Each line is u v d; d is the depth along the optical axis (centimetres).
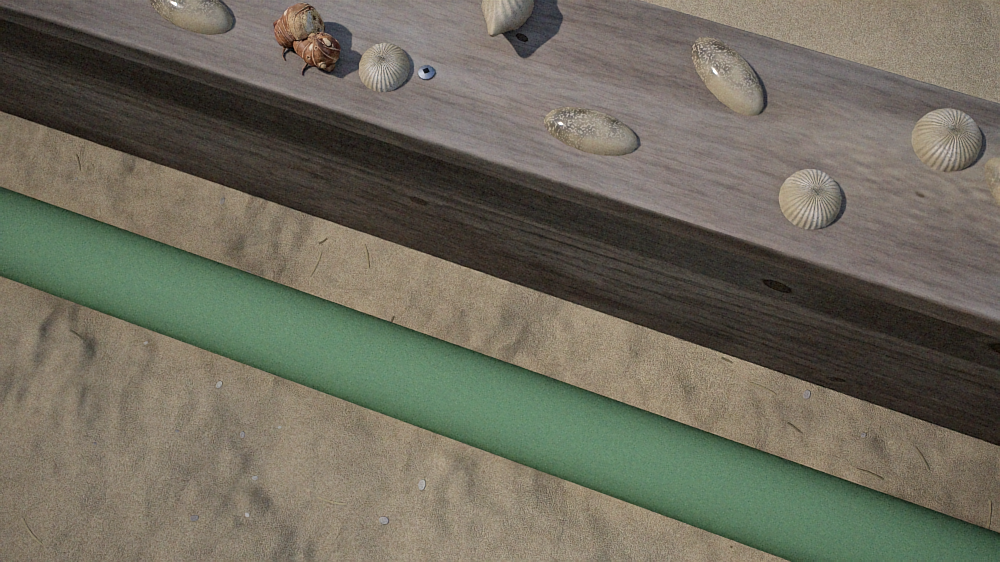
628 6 54.8
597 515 68.3
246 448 70.1
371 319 67.9
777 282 57.4
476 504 68.7
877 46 62.2
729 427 70.6
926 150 50.6
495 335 73.3
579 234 61.3
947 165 50.4
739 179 50.8
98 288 68.5
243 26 54.7
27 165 78.9
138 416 71.1
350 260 75.6
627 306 70.2
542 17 54.6
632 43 53.9
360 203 70.2
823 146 51.4
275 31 52.9
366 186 66.7
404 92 53.0
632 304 69.4
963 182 50.5
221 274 68.6
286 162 67.9
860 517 61.4
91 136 78.0
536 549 67.5
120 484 69.3
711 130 51.9
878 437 70.3
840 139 51.6
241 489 69.1
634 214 51.3
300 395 71.6
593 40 54.0
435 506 68.6
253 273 75.2
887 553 60.7
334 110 52.7
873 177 50.7
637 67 53.4
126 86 65.5
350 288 74.7
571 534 67.8
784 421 70.7
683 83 52.9
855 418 70.8
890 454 69.8
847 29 62.7
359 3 55.1
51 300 74.6
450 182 61.0
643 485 63.1
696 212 50.1
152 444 70.3
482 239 68.1
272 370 68.0
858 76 53.0
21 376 72.4
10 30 63.7
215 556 67.4
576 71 53.3
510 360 72.6
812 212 49.1
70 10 55.2
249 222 76.8
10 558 67.5
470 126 52.1
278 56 53.9
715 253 56.8
